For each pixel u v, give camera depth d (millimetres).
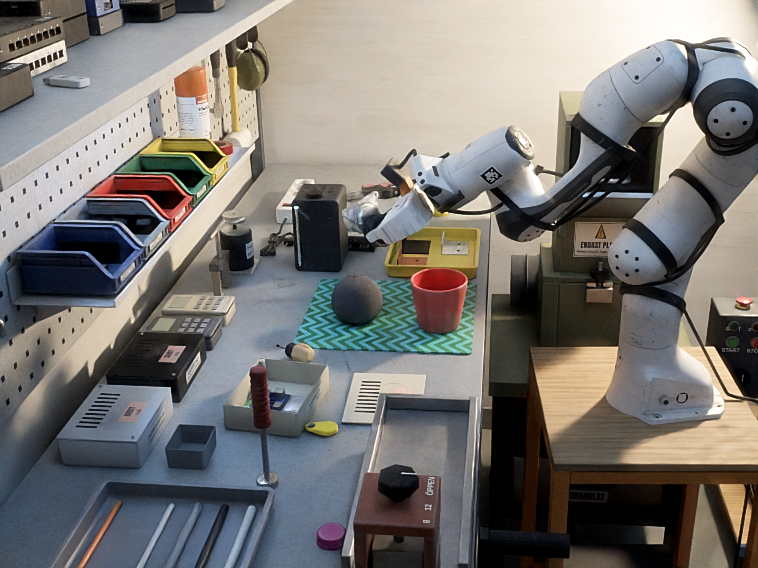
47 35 1131
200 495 1331
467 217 2386
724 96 1446
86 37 1327
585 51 2635
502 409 2269
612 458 1705
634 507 2366
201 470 1411
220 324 1806
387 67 2718
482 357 1714
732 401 1873
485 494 2822
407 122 2775
